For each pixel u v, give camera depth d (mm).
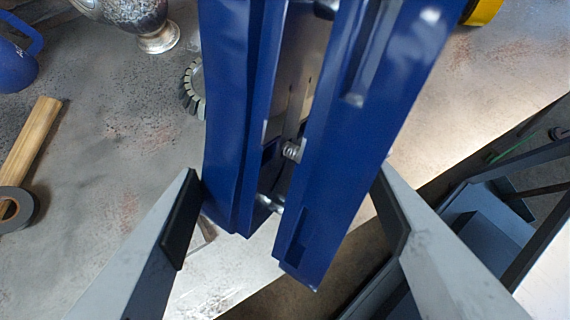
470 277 56
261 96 71
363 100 57
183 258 79
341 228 72
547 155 743
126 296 56
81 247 357
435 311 59
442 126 397
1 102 442
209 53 68
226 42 63
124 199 377
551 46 437
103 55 468
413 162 379
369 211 358
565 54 431
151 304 64
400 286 952
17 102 441
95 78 451
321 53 86
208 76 73
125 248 66
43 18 488
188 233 84
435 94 415
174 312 326
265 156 90
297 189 79
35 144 394
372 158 58
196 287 335
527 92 410
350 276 1122
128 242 67
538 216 1175
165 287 71
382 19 52
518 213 1158
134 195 379
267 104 71
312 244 79
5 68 412
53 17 494
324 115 63
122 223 366
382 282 976
